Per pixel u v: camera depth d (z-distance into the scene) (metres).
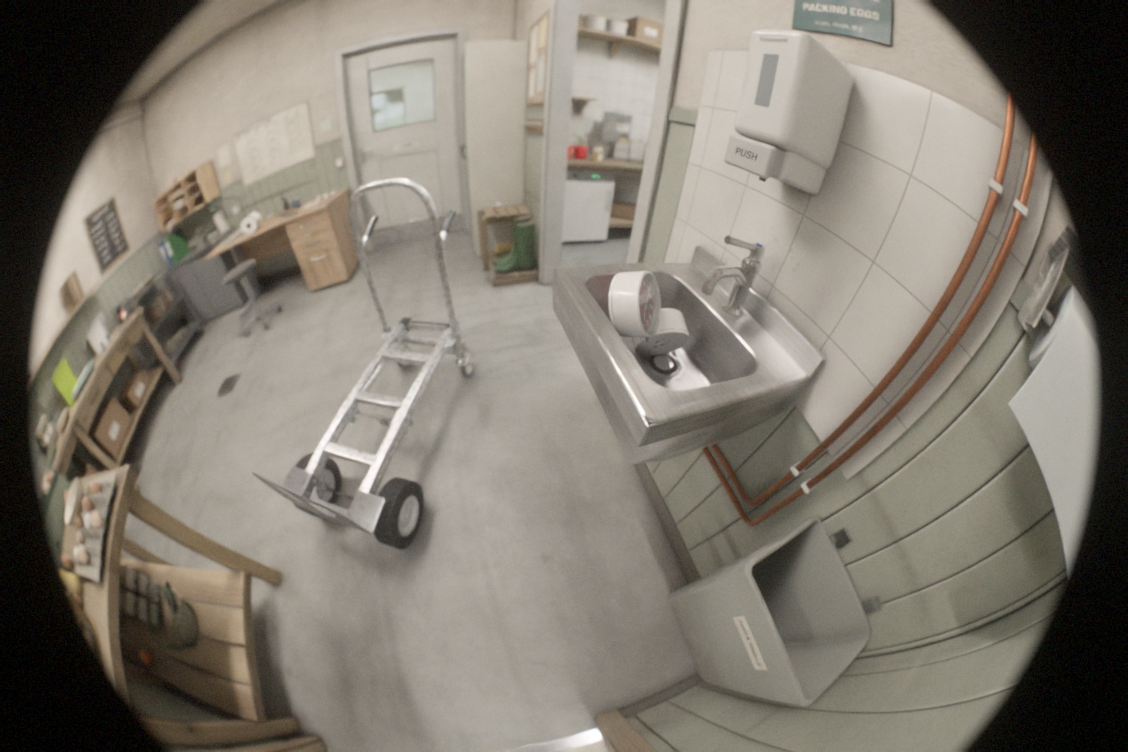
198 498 0.873
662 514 1.109
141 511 0.250
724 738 0.309
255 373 1.483
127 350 0.696
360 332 1.774
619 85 2.041
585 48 1.687
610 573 0.998
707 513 0.834
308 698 0.512
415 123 1.924
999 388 0.122
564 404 1.491
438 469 1.220
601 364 0.459
